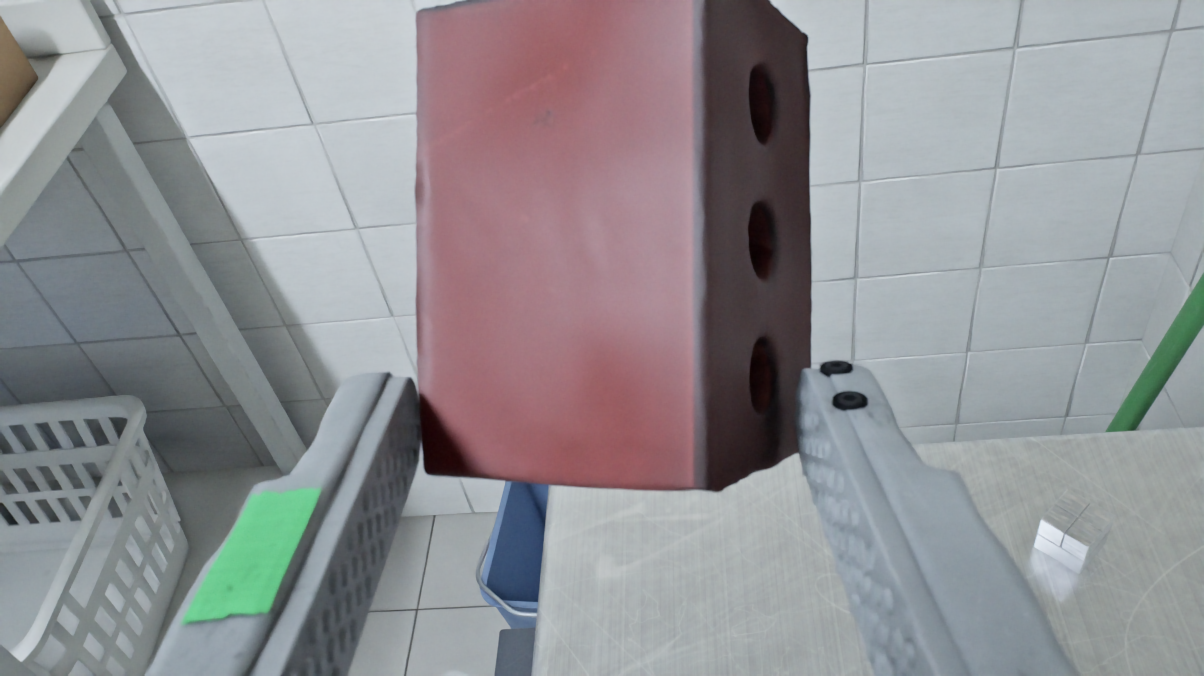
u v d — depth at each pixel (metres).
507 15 0.152
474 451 0.155
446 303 0.157
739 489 0.453
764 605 0.411
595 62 0.145
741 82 0.150
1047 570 0.404
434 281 0.158
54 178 1.201
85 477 1.365
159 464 1.598
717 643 0.402
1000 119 1.103
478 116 0.154
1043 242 1.223
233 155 1.168
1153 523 0.412
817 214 1.203
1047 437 0.450
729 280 0.145
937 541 0.114
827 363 0.159
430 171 0.159
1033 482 0.434
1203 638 0.376
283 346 1.396
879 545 0.116
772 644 0.398
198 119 1.135
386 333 1.371
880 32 1.034
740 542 0.433
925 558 0.112
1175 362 0.929
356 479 0.131
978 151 1.133
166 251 1.183
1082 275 1.258
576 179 0.146
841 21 1.027
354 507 0.126
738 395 0.149
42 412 1.289
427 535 1.651
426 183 0.159
